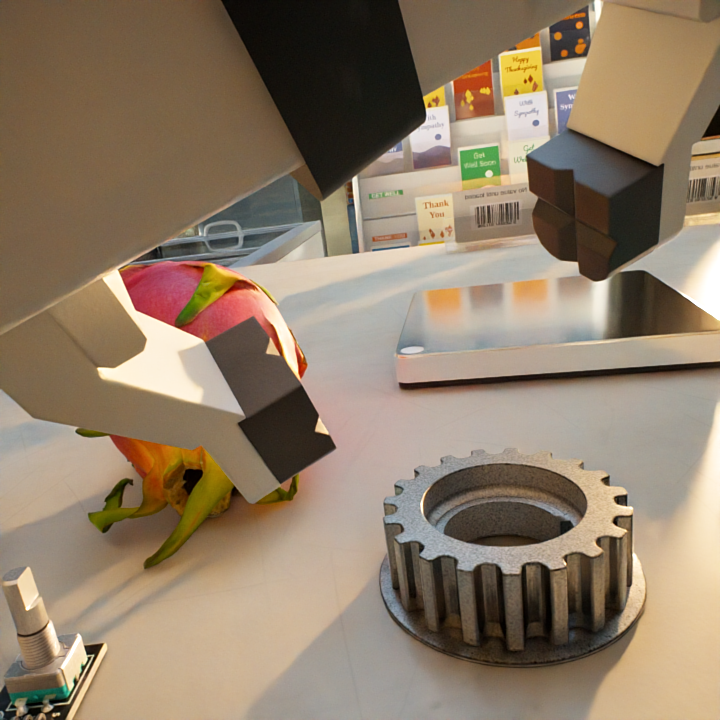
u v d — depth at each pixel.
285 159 0.052
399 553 0.139
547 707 0.117
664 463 0.194
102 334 0.062
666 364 0.262
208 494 0.174
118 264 0.052
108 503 0.193
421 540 0.138
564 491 0.156
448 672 0.128
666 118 0.084
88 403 0.065
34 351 0.059
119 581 0.173
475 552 0.131
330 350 0.363
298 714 0.123
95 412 0.067
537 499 0.163
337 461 0.225
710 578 0.143
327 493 0.204
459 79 1.999
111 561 0.183
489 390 0.271
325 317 0.446
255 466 0.084
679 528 0.162
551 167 0.094
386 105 0.052
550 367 0.271
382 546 0.172
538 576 0.126
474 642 0.131
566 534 0.133
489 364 0.275
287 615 0.150
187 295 0.197
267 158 0.051
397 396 0.279
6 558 0.192
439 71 0.054
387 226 2.048
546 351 0.269
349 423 0.257
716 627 0.129
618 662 0.124
